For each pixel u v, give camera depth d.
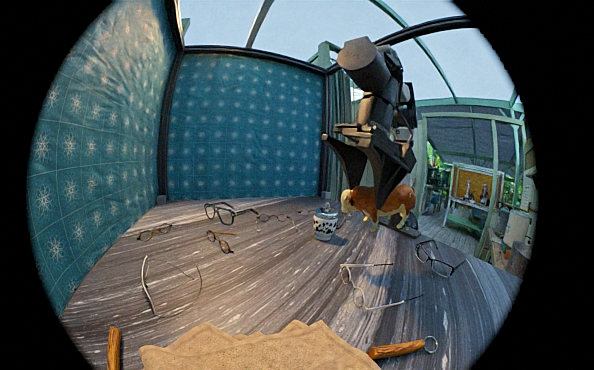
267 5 0.301
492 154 1.683
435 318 0.107
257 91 0.728
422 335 0.092
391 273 0.246
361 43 0.119
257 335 0.131
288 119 0.823
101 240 0.189
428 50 0.664
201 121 0.662
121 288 0.135
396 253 0.317
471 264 0.177
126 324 0.084
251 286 0.228
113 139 0.234
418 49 0.770
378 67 0.123
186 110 0.616
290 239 0.405
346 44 0.135
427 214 3.503
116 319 0.080
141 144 0.414
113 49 0.093
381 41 0.388
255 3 0.543
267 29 0.883
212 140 0.701
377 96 0.174
